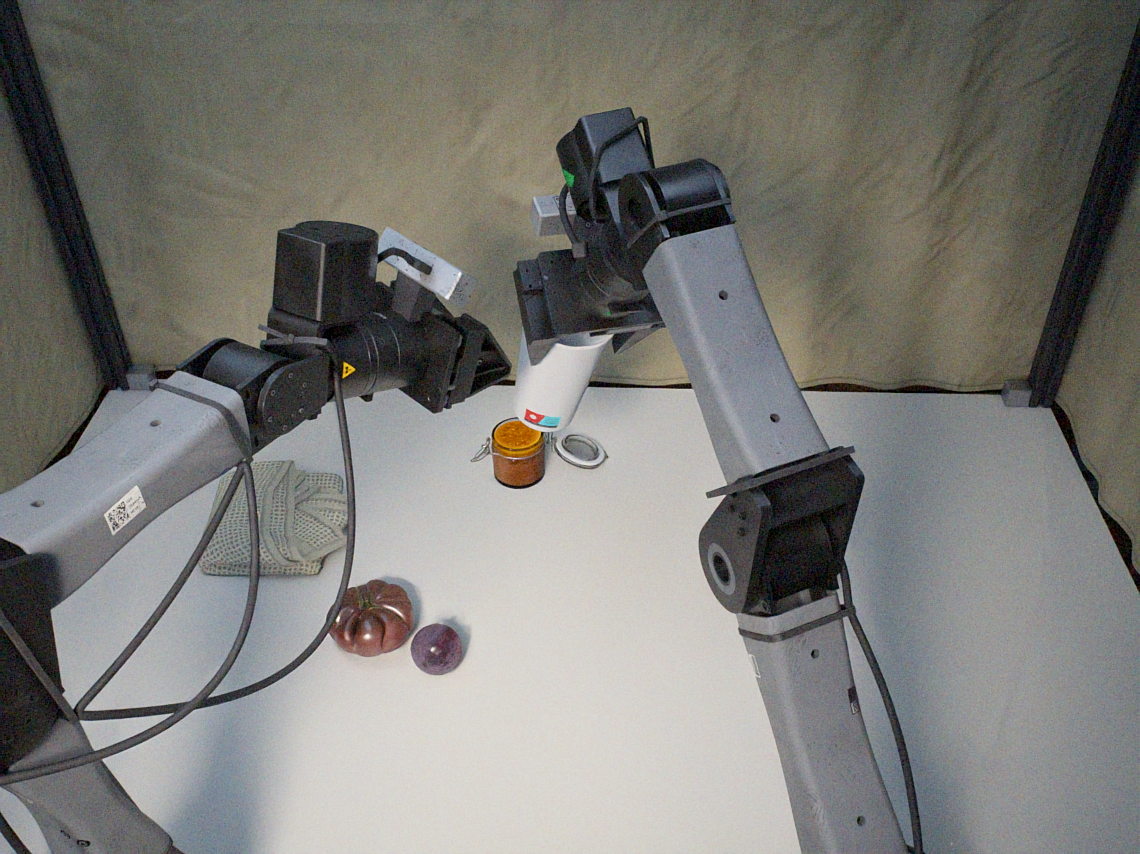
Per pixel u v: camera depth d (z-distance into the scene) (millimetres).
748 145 1306
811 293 1417
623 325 927
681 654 1155
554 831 999
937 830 995
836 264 1397
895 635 1171
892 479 1364
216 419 698
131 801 749
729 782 1036
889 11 1200
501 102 1284
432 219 1378
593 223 930
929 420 1454
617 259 831
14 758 615
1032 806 1013
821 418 1460
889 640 1166
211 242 1418
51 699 628
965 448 1408
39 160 1315
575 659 1152
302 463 1402
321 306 773
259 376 725
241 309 1482
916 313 1434
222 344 760
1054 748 1061
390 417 1474
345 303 791
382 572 1253
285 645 1172
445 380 868
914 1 1196
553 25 1220
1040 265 1384
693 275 737
